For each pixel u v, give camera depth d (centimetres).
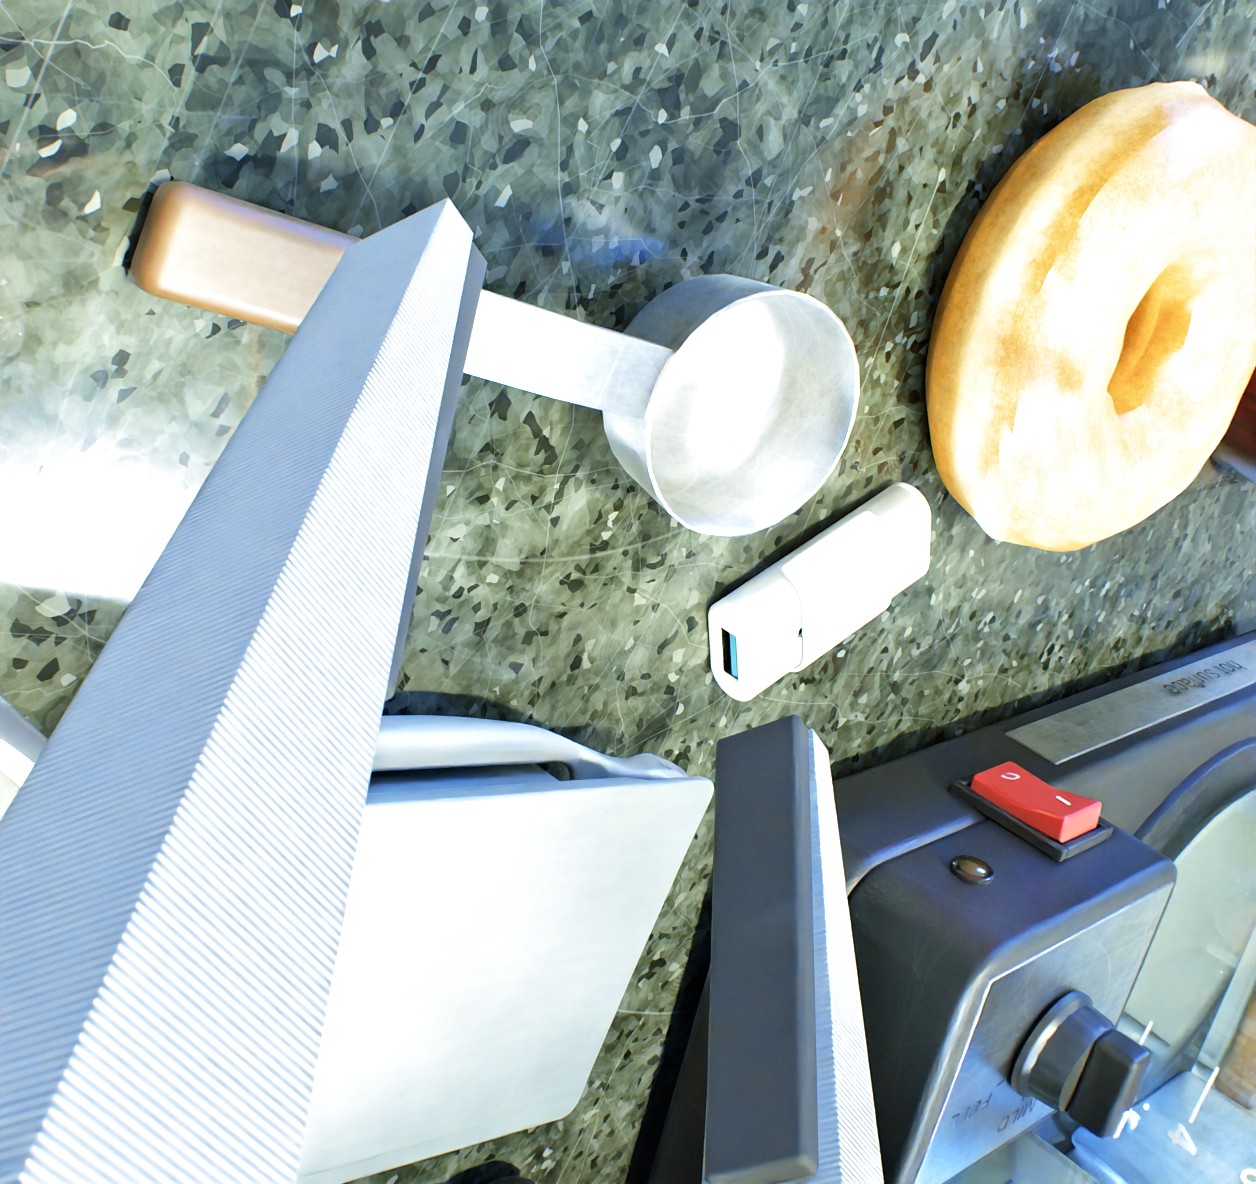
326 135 23.9
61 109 21.1
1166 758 45.9
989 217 34.0
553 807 28.4
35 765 5.9
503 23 25.1
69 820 5.5
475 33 24.9
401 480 7.3
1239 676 50.2
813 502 35.8
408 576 7.2
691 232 29.8
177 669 6.0
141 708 5.9
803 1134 9.0
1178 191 33.4
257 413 7.7
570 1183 41.3
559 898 29.7
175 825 5.1
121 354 23.2
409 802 25.6
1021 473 35.0
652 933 38.9
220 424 24.8
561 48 26.1
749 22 28.6
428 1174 37.0
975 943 35.1
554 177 27.1
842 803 38.9
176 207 21.9
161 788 5.3
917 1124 36.0
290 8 22.7
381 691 6.5
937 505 39.3
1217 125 34.5
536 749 29.7
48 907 5.1
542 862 28.9
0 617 23.7
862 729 41.4
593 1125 40.9
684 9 27.4
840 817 38.3
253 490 7.0
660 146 28.4
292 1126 5.1
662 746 35.9
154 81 21.8
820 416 30.6
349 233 24.9
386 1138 29.1
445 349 8.2
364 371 7.4
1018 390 33.7
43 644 24.4
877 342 35.0
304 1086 5.2
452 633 30.1
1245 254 36.5
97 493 23.9
